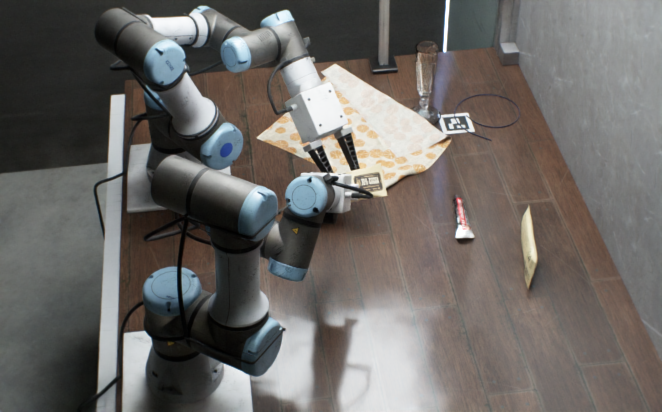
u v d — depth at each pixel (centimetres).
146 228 200.4
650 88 166.5
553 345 176.2
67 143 333.8
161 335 160.0
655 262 171.6
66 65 315.1
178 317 156.7
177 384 165.5
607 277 188.0
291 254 159.2
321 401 168.3
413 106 228.6
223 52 188.2
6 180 335.2
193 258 193.9
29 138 330.5
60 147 334.4
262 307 152.3
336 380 171.5
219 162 192.5
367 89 231.7
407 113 223.6
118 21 176.9
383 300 184.9
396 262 192.0
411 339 177.9
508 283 187.4
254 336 152.1
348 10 316.3
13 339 283.8
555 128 217.5
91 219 320.2
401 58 243.0
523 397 168.1
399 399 168.3
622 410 165.7
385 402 167.9
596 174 195.5
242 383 170.2
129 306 185.0
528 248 186.8
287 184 209.5
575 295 184.8
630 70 174.0
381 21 231.3
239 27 190.6
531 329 179.0
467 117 225.1
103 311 184.7
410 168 210.0
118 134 223.6
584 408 166.2
